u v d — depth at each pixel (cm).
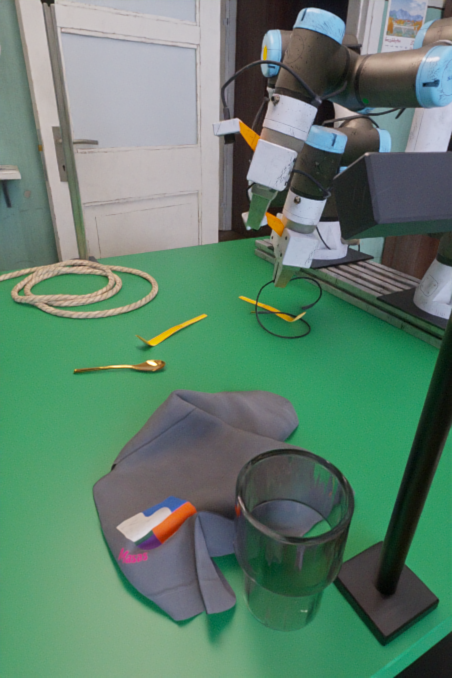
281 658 30.1
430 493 43.5
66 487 43.4
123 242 180.6
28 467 45.7
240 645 30.8
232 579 35.2
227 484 40.0
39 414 53.6
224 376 62.0
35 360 65.0
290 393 58.6
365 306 82.8
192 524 35.8
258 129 367.9
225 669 29.5
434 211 16.8
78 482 44.0
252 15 344.0
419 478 27.3
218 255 113.6
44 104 142.2
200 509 37.4
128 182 171.8
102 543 37.9
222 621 32.3
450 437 51.1
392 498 42.9
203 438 46.7
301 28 51.3
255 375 62.4
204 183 196.2
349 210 17.5
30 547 37.4
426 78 47.8
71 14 137.8
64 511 40.8
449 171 17.2
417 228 18.2
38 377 61.0
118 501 40.1
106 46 149.7
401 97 51.5
